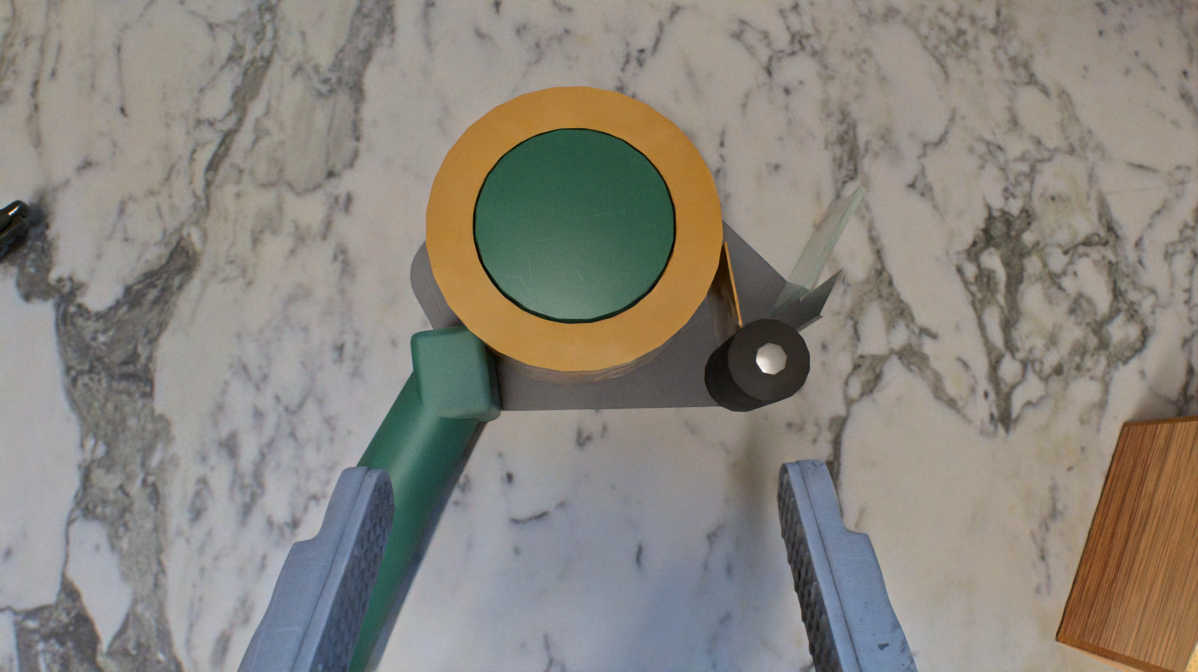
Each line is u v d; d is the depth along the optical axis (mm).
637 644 317
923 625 323
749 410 322
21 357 326
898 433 337
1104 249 357
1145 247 358
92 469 320
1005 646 323
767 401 281
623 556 323
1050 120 367
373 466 283
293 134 349
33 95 347
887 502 332
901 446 336
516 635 316
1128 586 296
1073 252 356
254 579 315
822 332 344
